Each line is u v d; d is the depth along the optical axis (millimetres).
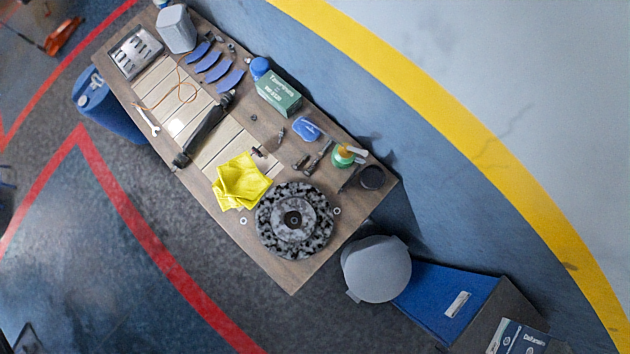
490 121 417
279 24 708
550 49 238
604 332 436
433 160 669
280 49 836
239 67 1016
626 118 191
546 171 377
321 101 931
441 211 858
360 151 803
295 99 898
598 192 293
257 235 867
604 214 300
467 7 293
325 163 924
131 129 1600
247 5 742
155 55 1020
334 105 878
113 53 1050
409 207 1071
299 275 838
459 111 465
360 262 1201
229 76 987
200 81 989
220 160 926
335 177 913
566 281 503
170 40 935
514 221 555
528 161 401
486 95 384
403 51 460
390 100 618
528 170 415
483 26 297
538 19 224
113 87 1006
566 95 259
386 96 618
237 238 865
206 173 915
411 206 1045
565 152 317
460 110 460
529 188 442
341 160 859
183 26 900
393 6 390
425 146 651
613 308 366
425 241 1248
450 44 366
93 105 1230
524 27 248
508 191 504
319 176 914
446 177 678
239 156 927
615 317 368
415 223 1163
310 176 914
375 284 1173
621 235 279
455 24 330
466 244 886
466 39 336
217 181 890
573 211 368
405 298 1286
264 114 967
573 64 223
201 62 1005
